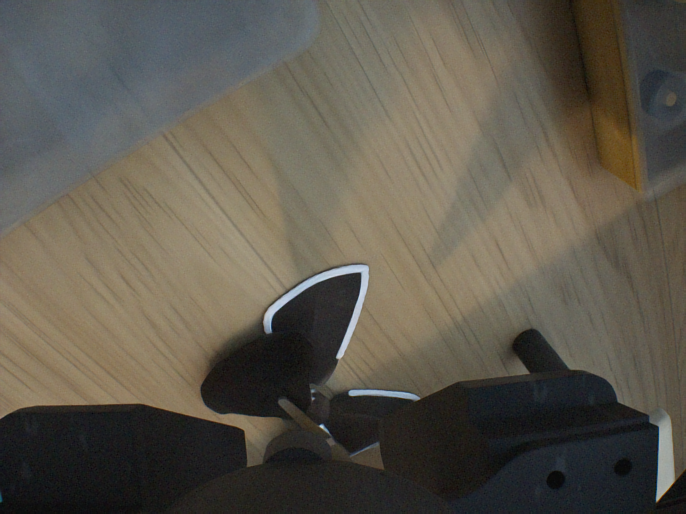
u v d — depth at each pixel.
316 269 0.185
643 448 0.081
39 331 0.170
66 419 0.090
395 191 0.178
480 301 0.213
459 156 0.177
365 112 0.161
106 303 0.171
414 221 0.185
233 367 0.183
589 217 0.205
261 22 0.140
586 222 0.206
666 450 0.169
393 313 0.204
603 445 0.081
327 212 0.175
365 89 0.157
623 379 0.270
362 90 0.157
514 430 0.086
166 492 0.103
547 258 0.210
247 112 0.152
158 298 0.175
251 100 0.151
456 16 0.152
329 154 0.165
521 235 0.201
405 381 0.225
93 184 0.151
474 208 0.189
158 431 0.103
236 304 0.184
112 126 0.144
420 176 0.177
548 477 0.087
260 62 0.146
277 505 0.055
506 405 0.094
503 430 0.087
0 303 0.161
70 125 0.140
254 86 0.149
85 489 0.090
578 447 0.081
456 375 0.231
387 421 0.149
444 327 0.215
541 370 0.212
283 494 0.058
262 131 0.156
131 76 0.139
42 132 0.139
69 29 0.128
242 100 0.150
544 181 0.191
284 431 0.223
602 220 0.208
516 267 0.208
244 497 0.059
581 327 0.238
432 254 0.195
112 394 0.191
